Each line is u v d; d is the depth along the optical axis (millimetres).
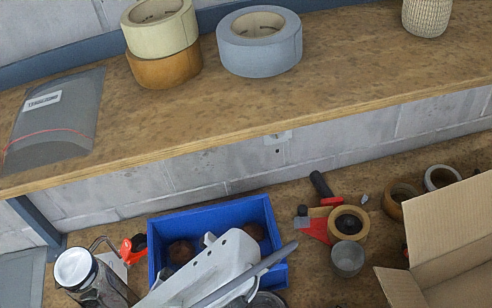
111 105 502
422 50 503
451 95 936
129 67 561
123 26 457
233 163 955
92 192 925
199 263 364
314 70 496
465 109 992
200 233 932
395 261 842
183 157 902
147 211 1028
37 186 430
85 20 600
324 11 604
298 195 1005
